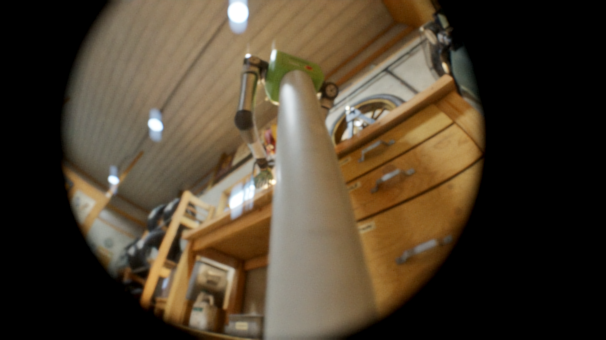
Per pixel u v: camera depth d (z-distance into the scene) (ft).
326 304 0.577
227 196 10.492
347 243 0.769
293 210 0.927
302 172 1.093
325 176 1.060
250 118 2.592
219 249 5.109
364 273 0.699
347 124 4.495
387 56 7.843
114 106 13.283
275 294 0.694
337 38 9.871
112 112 13.635
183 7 9.249
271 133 6.991
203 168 16.858
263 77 3.212
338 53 10.361
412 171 1.779
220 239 3.983
